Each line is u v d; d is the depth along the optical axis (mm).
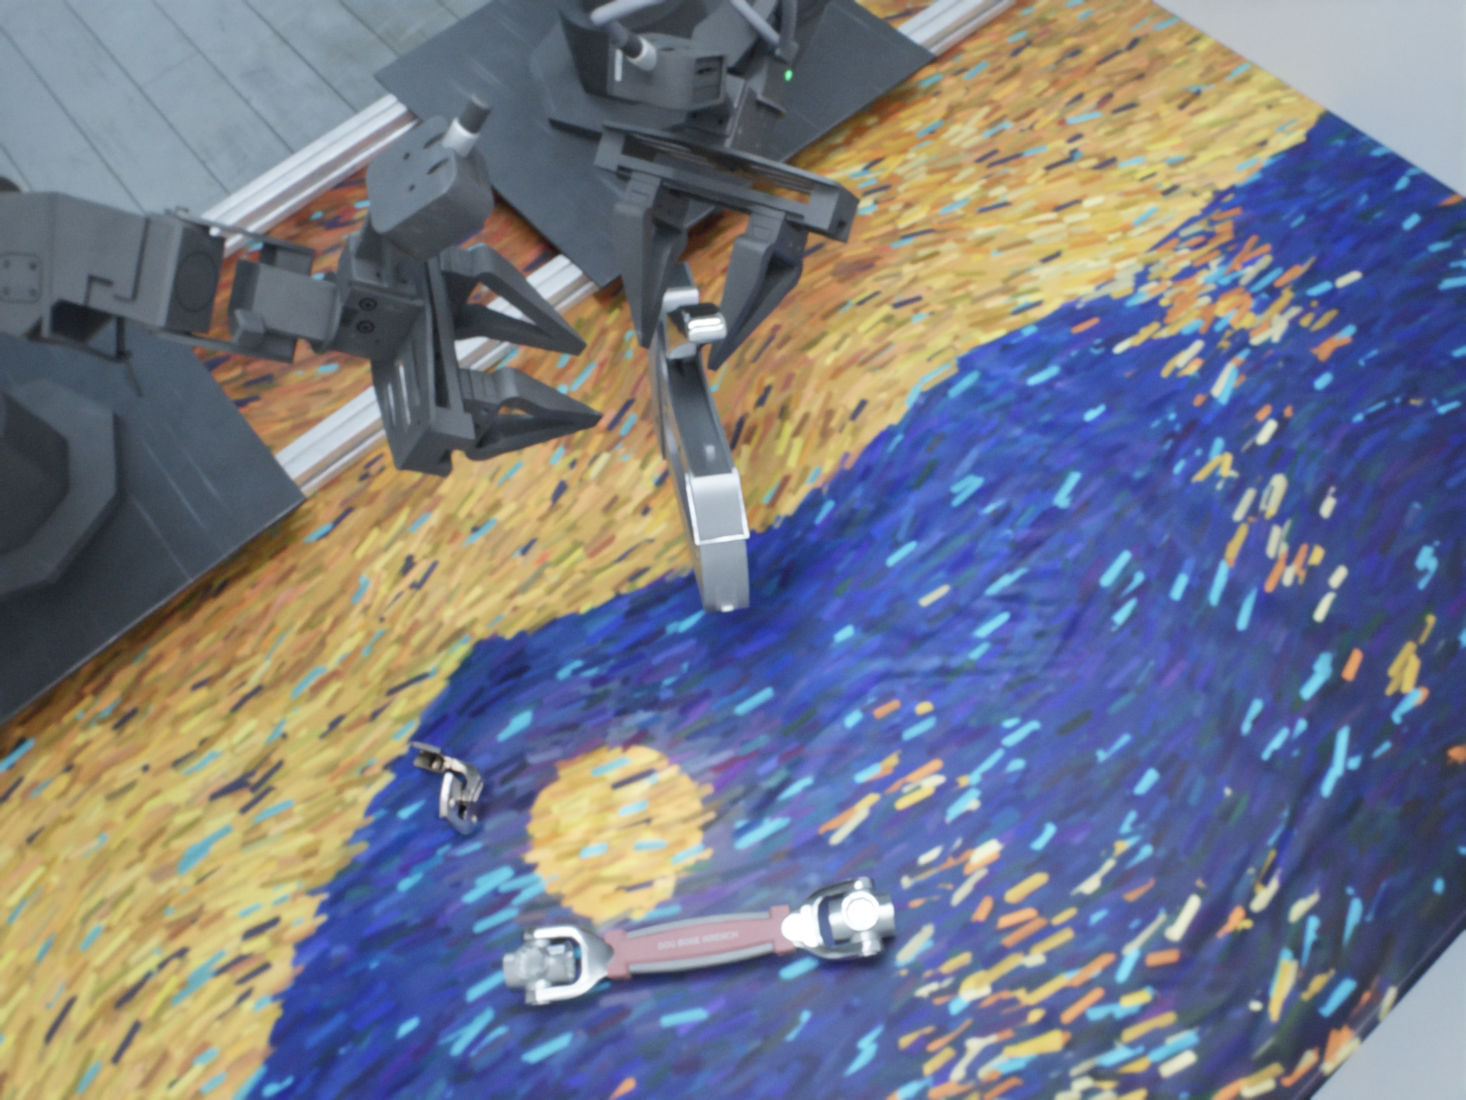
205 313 518
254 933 800
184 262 496
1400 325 937
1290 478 887
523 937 757
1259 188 1007
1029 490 899
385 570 913
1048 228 1005
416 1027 766
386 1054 760
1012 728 821
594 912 789
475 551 913
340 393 989
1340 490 879
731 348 671
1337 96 1023
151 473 925
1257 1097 711
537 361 986
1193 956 749
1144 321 957
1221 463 896
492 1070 751
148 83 2248
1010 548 879
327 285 540
